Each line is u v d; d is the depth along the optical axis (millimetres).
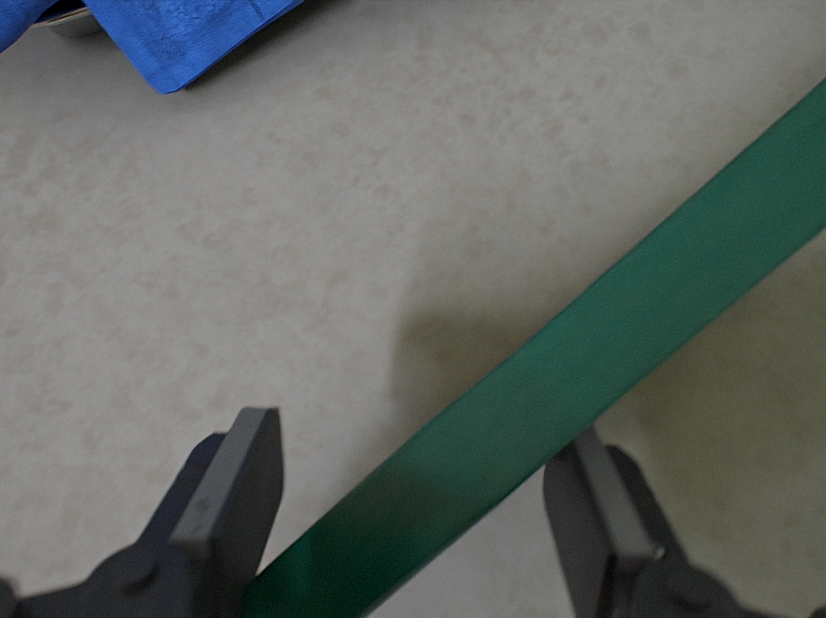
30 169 194
